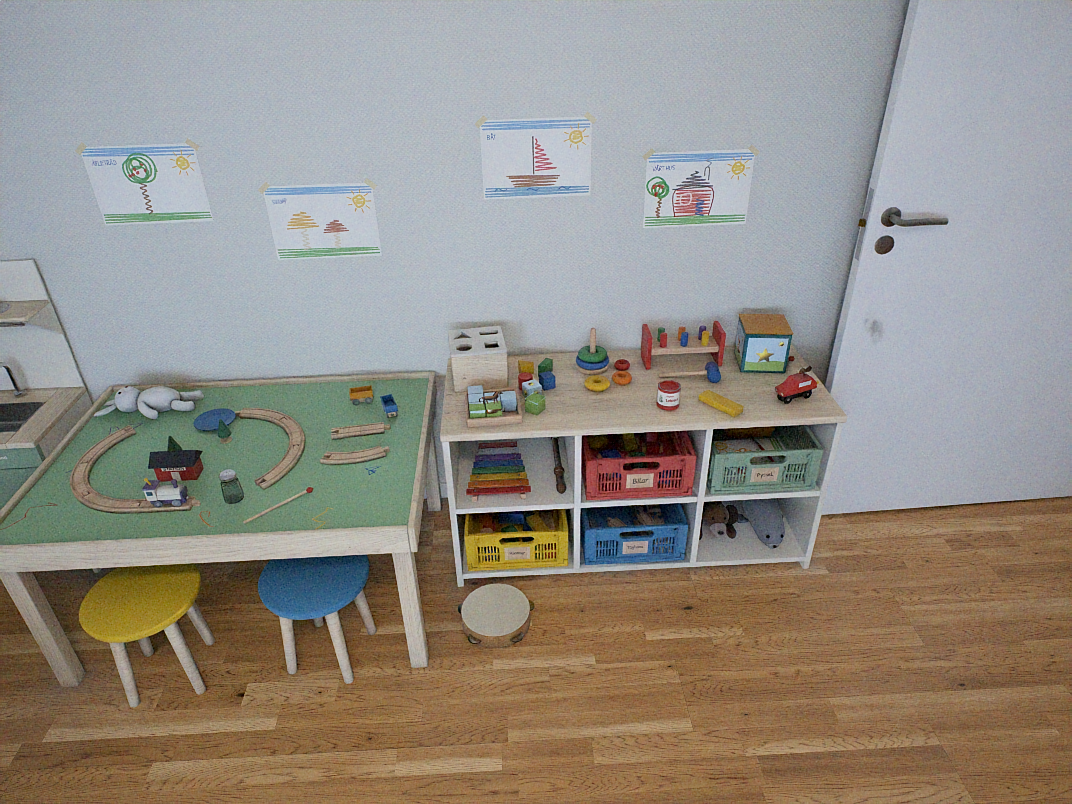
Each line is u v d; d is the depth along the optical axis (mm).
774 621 2043
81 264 2060
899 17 1820
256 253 2065
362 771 1699
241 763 1724
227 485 1737
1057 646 1945
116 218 1994
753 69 1868
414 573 1771
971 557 2233
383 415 2089
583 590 2161
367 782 1676
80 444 2004
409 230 2050
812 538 2147
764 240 2113
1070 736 1726
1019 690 1835
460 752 1733
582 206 2036
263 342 2213
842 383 2132
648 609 2092
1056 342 2116
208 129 1886
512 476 2113
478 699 1855
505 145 1939
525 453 2251
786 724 1772
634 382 2092
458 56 1822
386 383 2245
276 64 1813
